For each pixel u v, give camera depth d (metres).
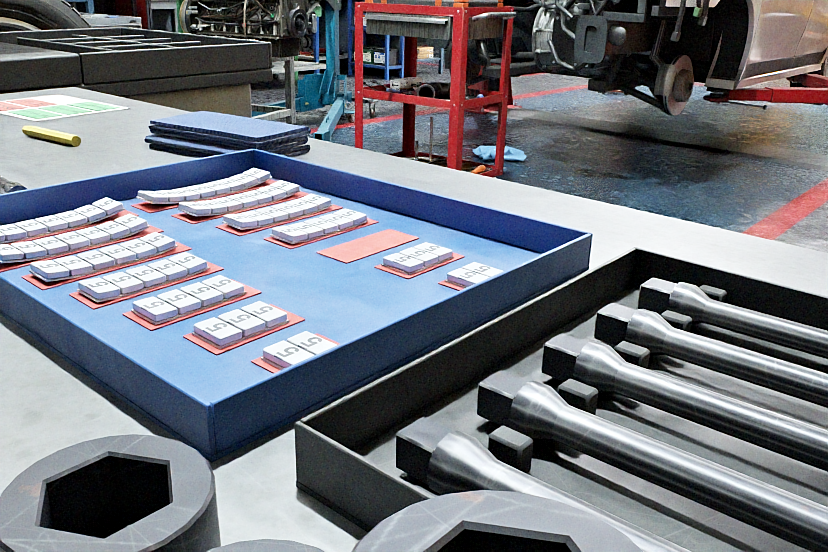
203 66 1.374
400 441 0.218
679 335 0.287
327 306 0.340
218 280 0.350
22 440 0.239
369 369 0.279
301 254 0.402
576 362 0.266
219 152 0.601
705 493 0.203
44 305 0.289
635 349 0.281
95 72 1.225
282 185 0.505
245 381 0.275
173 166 0.511
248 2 4.256
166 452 0.167
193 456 0.166
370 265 0.389
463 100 3.354
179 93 1.385
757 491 0.197
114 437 0.172
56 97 0.893
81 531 0.166
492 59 5.249
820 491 0.222
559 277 0.375
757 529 0.206
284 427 0.251
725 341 0.317
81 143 0.658
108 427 0.248
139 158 0.609
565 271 0.379
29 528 0.142
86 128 0.722
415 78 3.883
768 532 0.196
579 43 3.700
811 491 0.222
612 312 0.303
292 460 0.234
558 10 4.115
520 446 0.220
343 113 5.613
